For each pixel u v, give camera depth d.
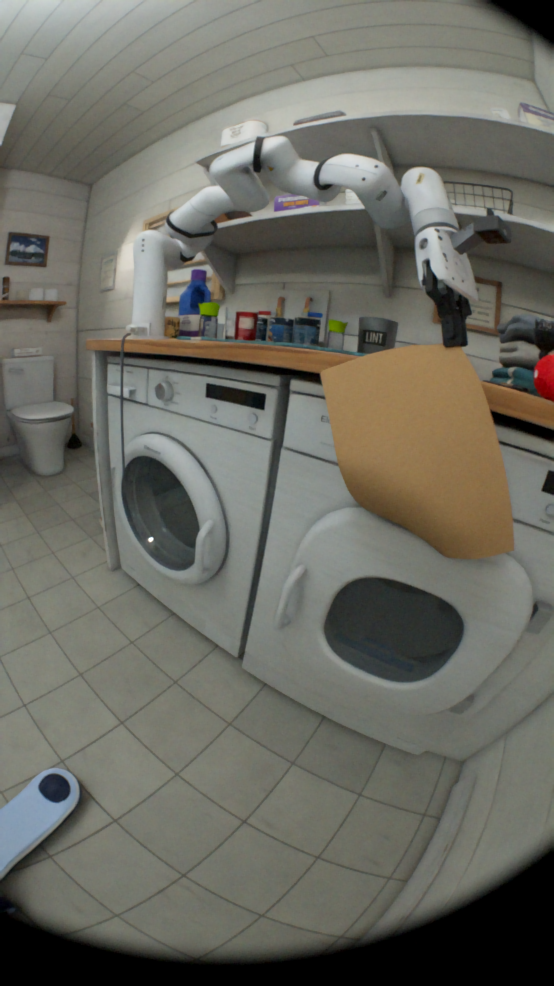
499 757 0.249
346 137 0.617
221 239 1.031
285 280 1.120
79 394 2.453
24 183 1.440
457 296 0.321
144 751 0.495
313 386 0.473
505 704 0.314
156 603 1.012
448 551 0.306
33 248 1.743
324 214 0.702
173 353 0.617
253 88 0.826
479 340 0.735
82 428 2.534
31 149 1.147
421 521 0.319
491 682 0.321
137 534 0.910
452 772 0.342
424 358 0.342
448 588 0.344
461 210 0.459
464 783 0.270
